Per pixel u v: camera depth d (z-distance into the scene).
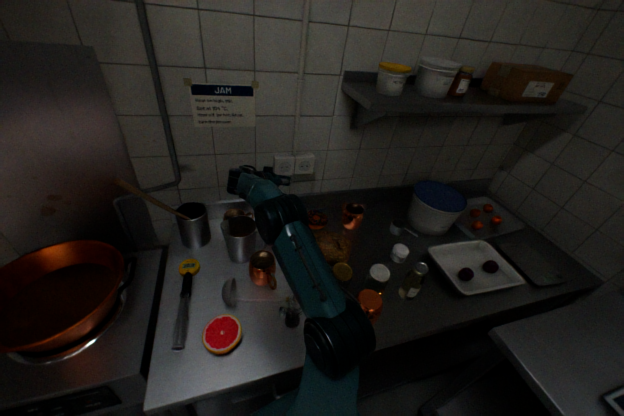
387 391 1.463
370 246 1.145
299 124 1.034
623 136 1.058
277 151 1.080
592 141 1.148
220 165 1.047
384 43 0.937
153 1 0.704
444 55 1.028
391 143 1.219
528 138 1.389
